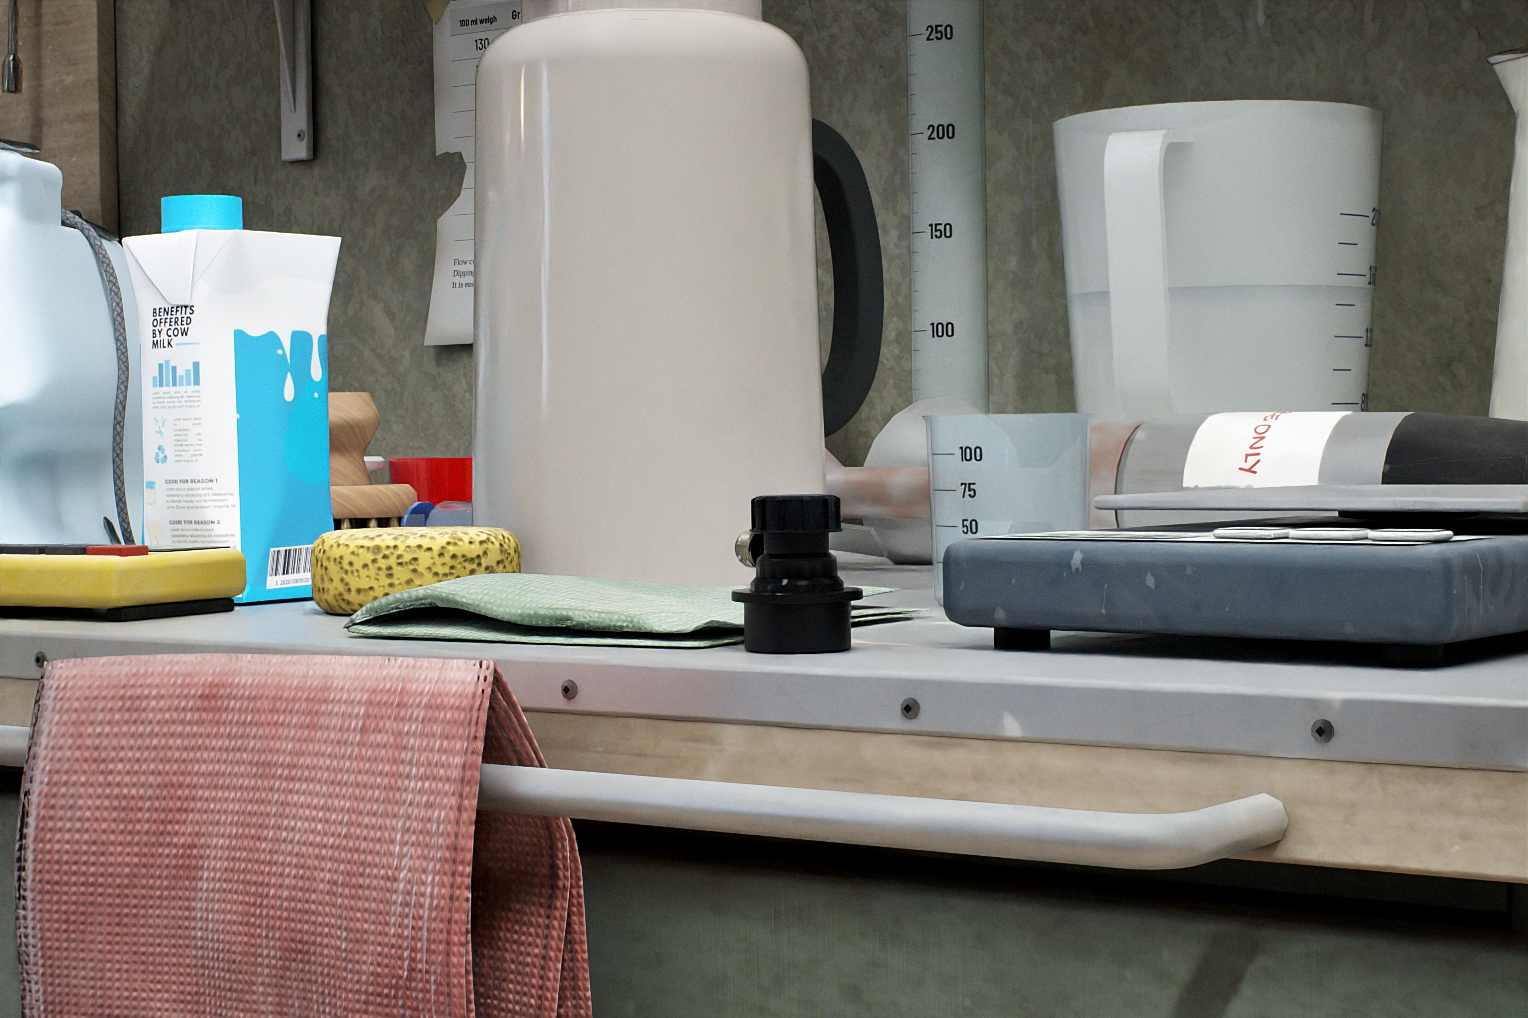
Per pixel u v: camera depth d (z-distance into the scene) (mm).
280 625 888
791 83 999
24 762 809
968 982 705
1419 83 1335
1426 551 658
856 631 822
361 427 1328
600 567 968
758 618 745
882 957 721
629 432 966
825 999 732
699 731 723
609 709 739
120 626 895
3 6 1933
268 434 997
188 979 746
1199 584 696
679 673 725
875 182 1524
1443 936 631
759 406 981
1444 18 1326
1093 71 1441
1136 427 1081
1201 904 678
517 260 983
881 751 689
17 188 1089
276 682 743
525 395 981
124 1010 760
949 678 676
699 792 661
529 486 980
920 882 718
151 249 1008
